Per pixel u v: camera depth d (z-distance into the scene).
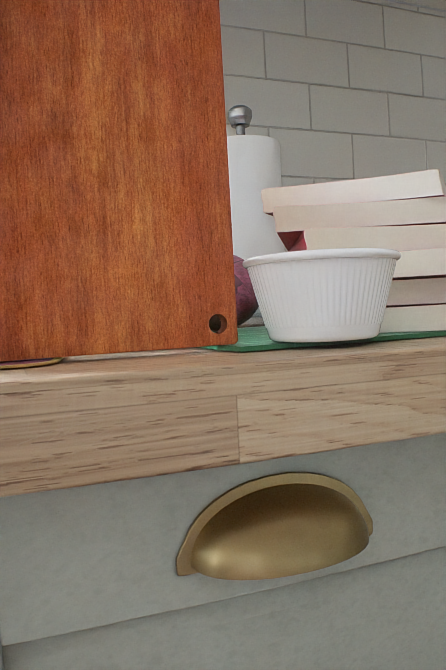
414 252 0.346
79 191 0.282
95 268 0.285
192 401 0.226
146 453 0.220
